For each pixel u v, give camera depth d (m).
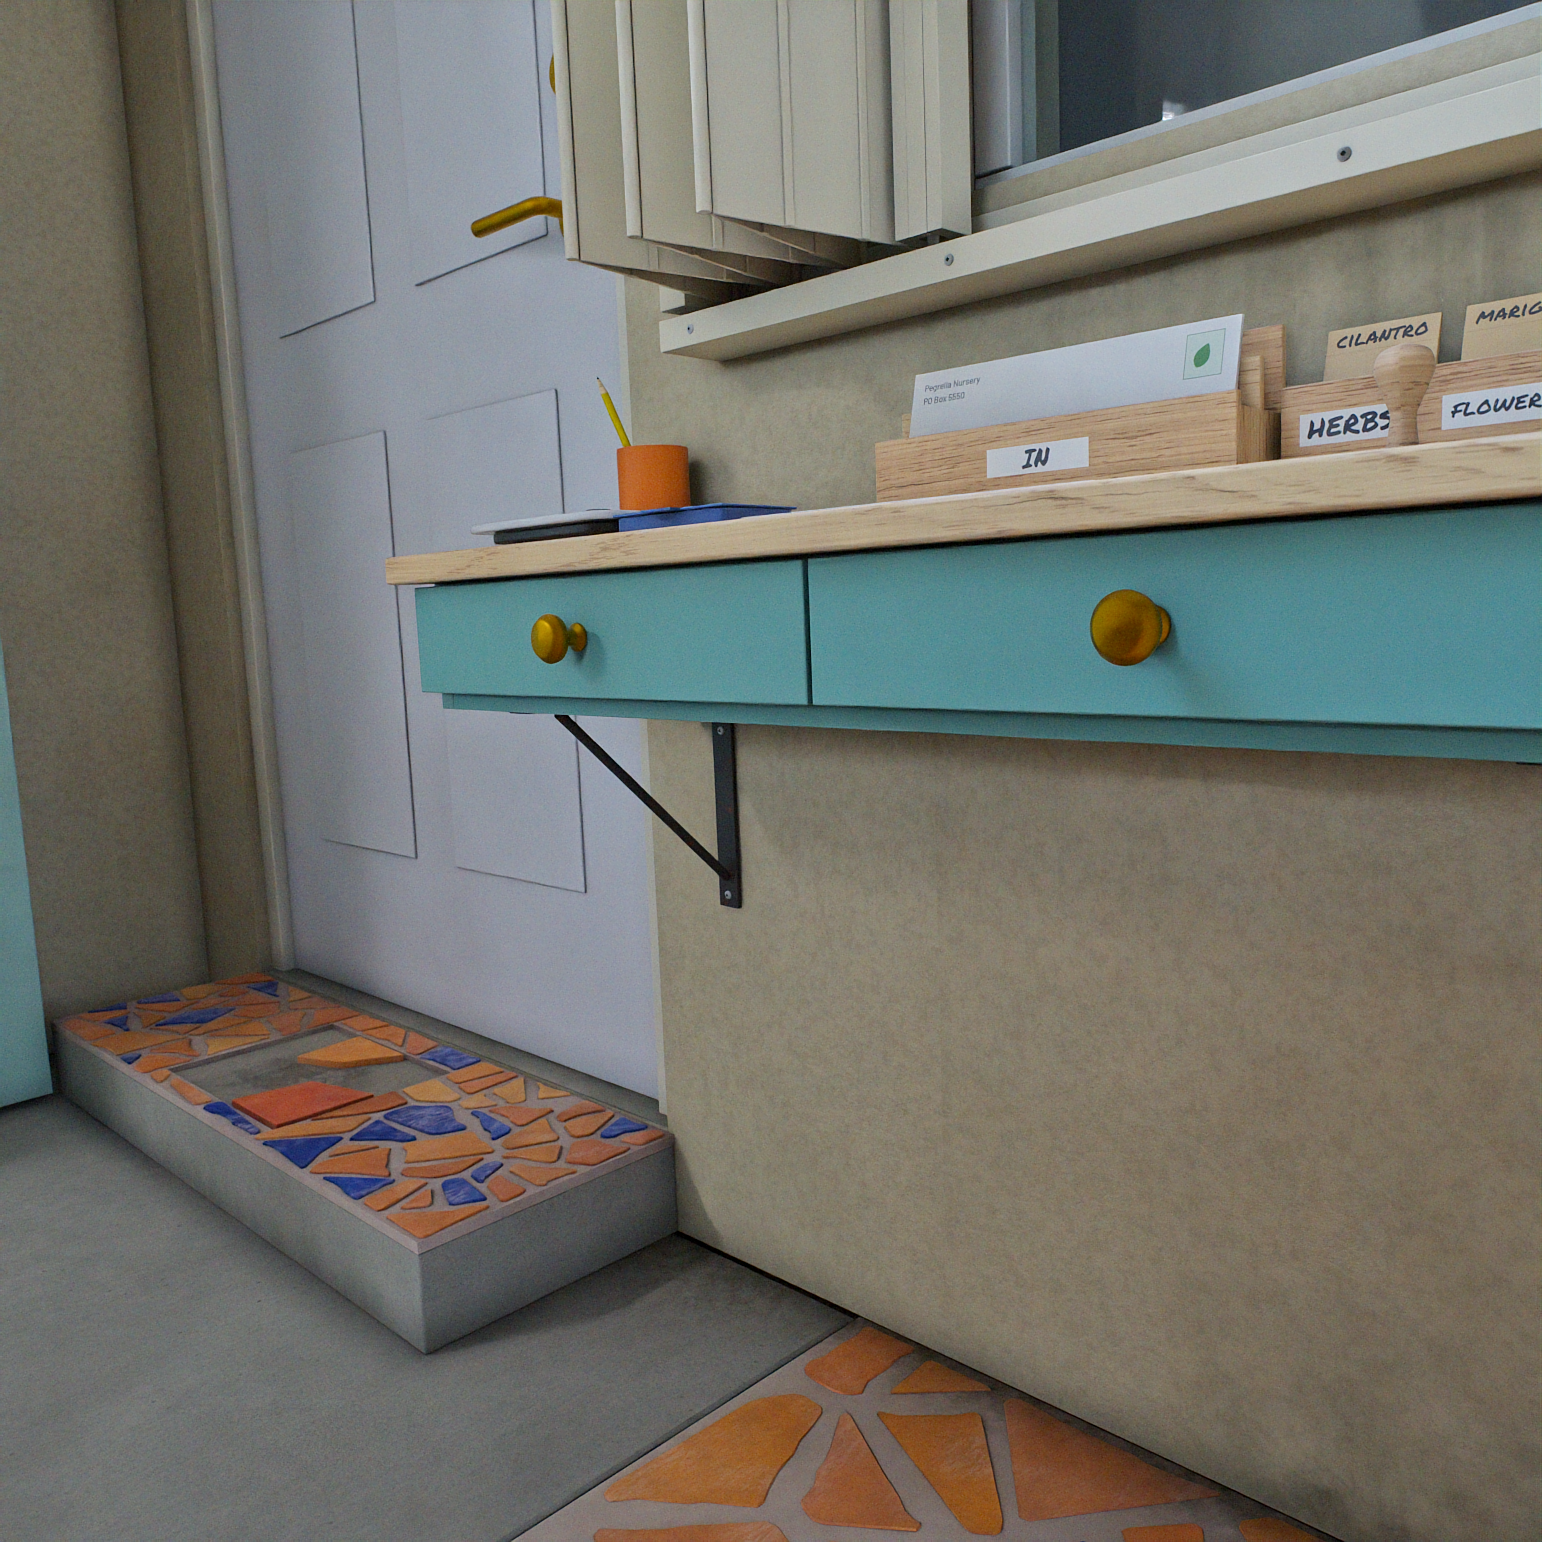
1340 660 0.535
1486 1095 0.779
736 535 0.753
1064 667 0.627
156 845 2.103
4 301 1.901
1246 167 0.743
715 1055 1.278
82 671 2.007
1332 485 0.514
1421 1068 0.804
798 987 1.184
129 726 2.062
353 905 1.865
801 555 0.767
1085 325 0.904
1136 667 0.600
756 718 0.809
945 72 0.891
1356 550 0.525
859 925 1.122
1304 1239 0.871
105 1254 1.351
